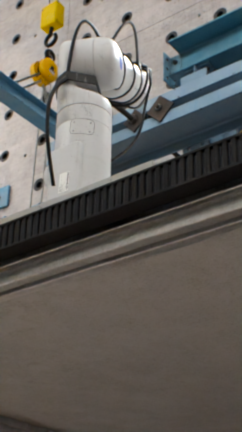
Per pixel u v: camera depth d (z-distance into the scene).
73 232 1.111
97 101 1.297
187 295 1.340
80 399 1.911
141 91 1.705
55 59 8.027
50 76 6.975
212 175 0.972
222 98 3.754
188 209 1.039
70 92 1.303
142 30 7.369
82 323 1.464
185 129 4.079
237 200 0.980
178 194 1.014
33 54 8.305
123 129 4.095
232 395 1.859
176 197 1.020
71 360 1.653
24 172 7.602
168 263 1.231
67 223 1.096
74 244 1.137
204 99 3.824
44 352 1.611
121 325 1.470
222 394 1.854
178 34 7.032
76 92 1.300
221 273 1.260
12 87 6.215
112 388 1.826
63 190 1.217
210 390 1.827
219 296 1.342
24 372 1.731
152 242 1.060
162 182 1.020
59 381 1.785
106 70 1.336
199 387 1.807
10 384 1.812
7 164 7.819
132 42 7.381
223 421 2.071
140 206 1.043
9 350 1.604
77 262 1.119
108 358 1.638
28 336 1.530
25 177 7.561
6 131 8.052
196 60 4.540
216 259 1.215
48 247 1.163
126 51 7.383
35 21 8.532
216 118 3.990
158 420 2.073
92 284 1.307
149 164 1.104
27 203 7.388
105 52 1.332
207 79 3.865
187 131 4.094
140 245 1.068
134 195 1.037
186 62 4.584
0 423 2.054
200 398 1.886
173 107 4.009
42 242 1.140
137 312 1.412
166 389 1.826
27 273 1.169
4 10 9.016
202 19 6.917
